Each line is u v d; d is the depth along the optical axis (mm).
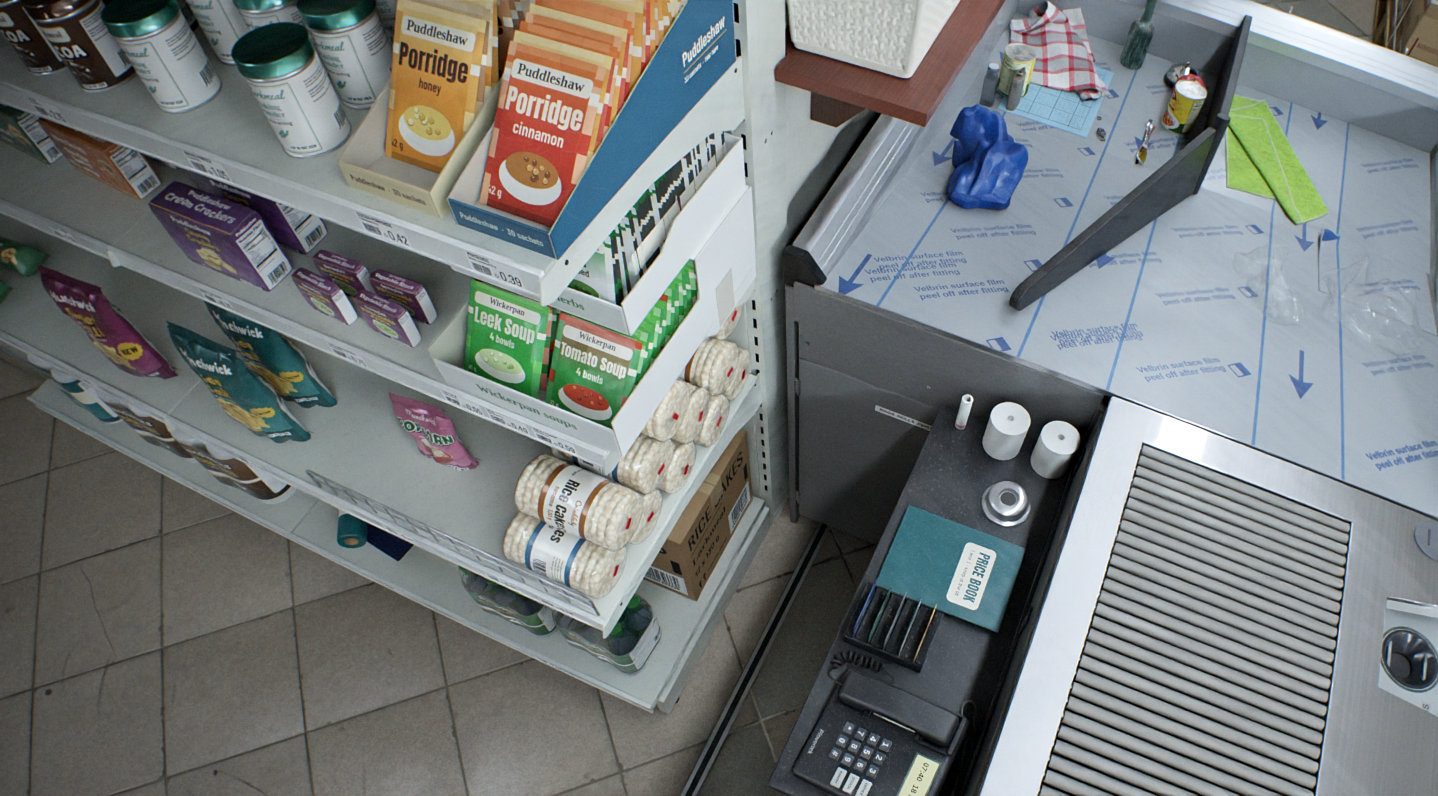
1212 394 1415
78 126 1001
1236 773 1081
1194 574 1221
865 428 1746
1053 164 1849
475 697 1942
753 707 1984
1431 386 1533
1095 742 1085
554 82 858
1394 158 2025
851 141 1737
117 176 1326
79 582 1990
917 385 1565
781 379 1802
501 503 1495
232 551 2071
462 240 893
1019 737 1083
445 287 1308
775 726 1966
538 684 1971
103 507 2100
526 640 1880
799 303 1502
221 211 1197
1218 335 1527
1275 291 1654
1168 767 1079
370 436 1544
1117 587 1201
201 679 1901
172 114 976
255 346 1407
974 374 1474
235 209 1200
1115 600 1191
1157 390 1400
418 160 940
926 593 1340
